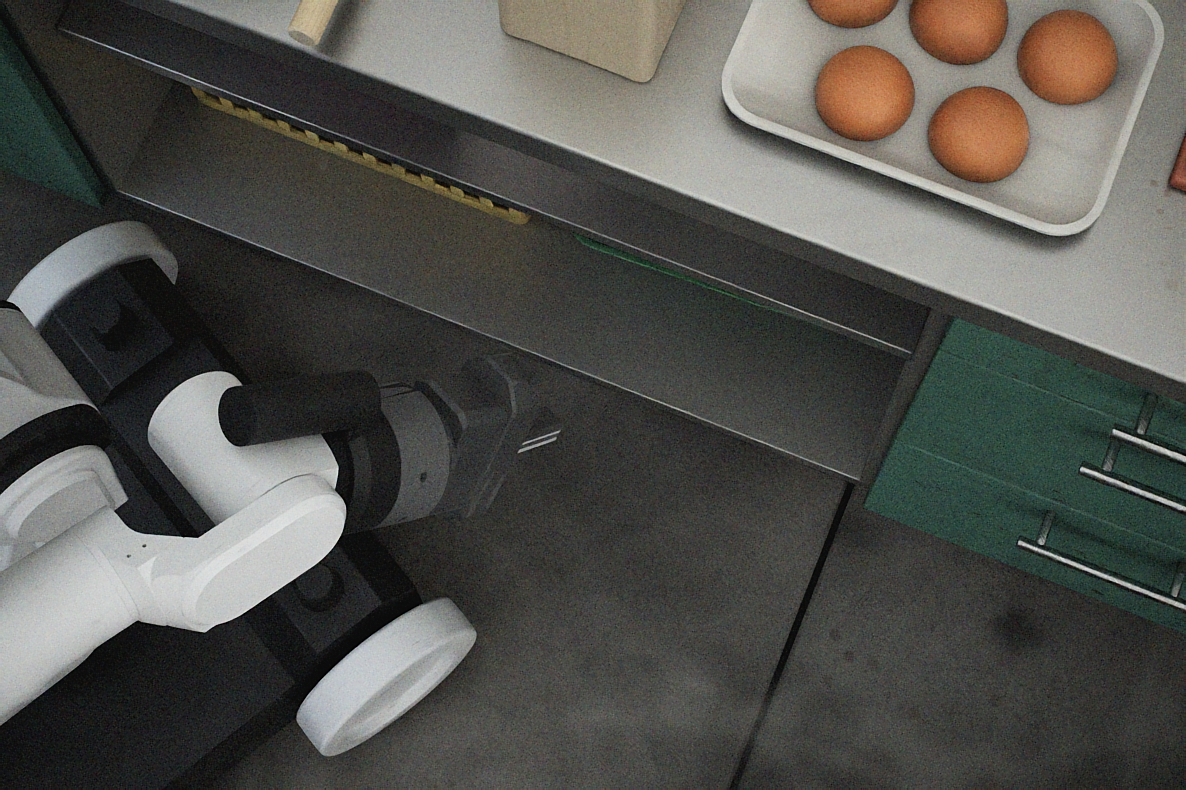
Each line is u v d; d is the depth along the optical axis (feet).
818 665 7.090
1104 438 5.378
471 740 7.023
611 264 7.121
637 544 7.224
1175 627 6.726
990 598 7.155
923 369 5.652
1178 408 4.987
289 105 6.162
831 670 7.085
